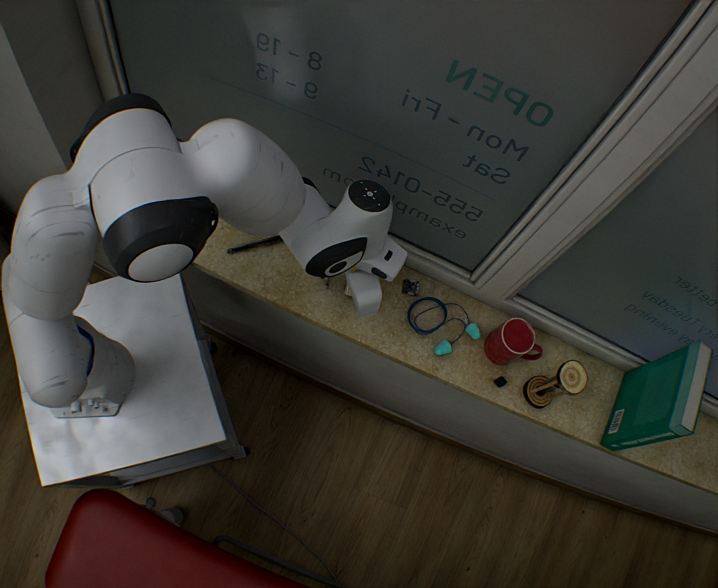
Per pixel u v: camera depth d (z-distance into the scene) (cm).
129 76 97.1
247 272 110.0
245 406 169.5
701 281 79.1
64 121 94.0
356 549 156.8
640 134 57.9
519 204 86.2
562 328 111.8
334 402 175.1
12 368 157.5
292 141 97.3
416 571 156.5
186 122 105.2
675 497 137.6
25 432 150.2
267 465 163.3
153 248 44.4
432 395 134.1
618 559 166.0
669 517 165.3
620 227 78.9
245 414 168.5
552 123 67.6
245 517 155.3
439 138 80.7
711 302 82.3
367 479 166.8
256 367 175.2
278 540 154.1
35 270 47.0
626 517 173.3
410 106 77.0
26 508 139.8
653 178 66.4
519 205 86.4
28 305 52.1
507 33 57.8
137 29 82.5
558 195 76.2
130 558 89.9
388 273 92.8
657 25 46.0
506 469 175.0
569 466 147.1
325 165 100.0
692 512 148.7
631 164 63.0
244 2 69.4
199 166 50.2
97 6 76.5
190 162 49.9
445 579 156.5
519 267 97.2
